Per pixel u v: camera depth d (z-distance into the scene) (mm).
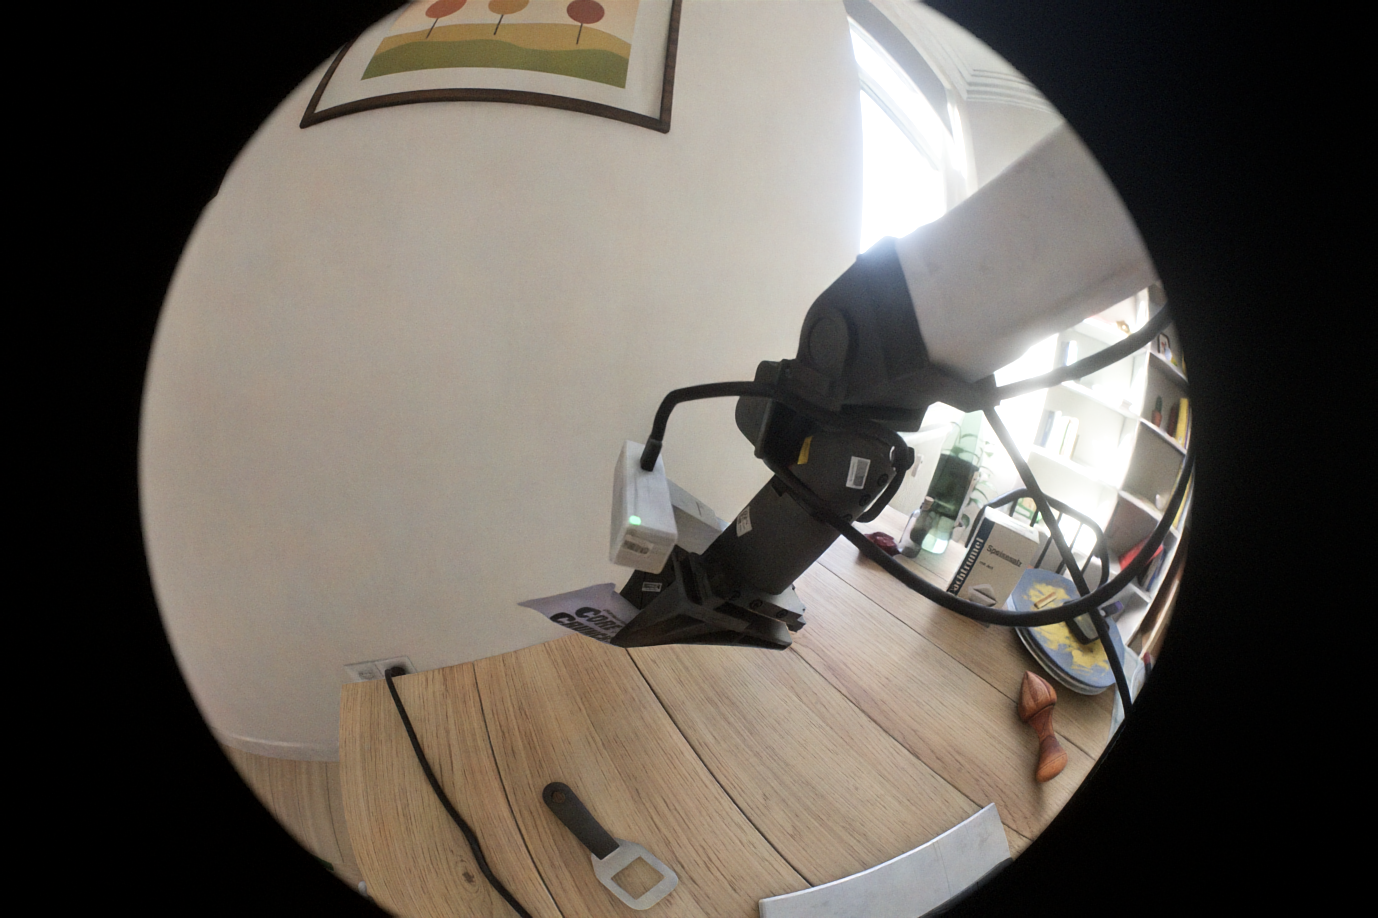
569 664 290
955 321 88
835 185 638
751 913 90
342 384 343
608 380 563
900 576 138
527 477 551
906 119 806
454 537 515
